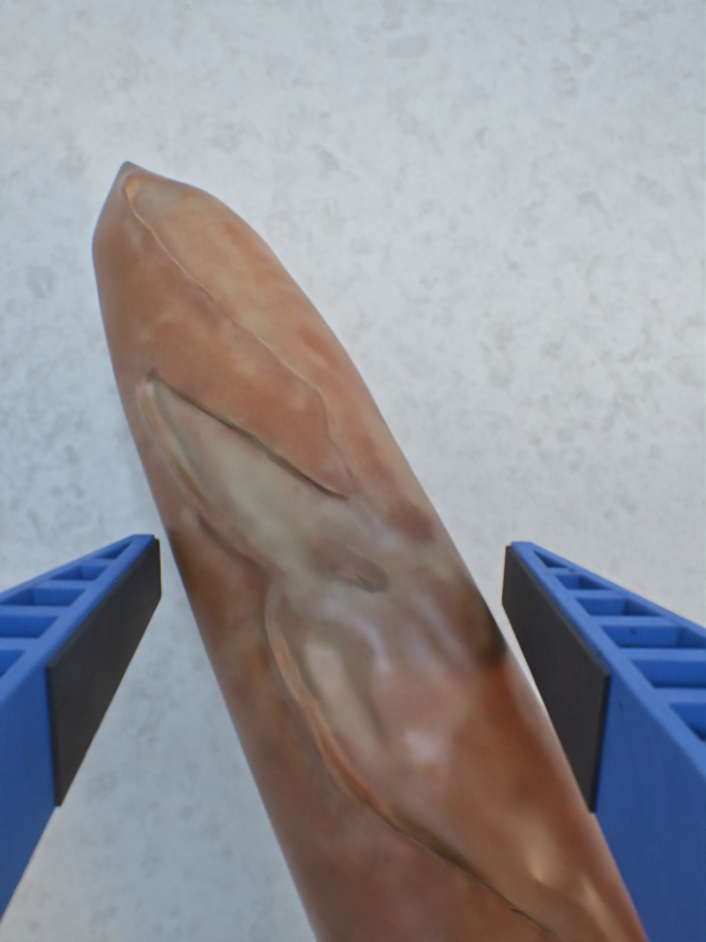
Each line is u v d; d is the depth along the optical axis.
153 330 0.153
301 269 0.220
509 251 0.224
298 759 0.130
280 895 0.195
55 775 0.100
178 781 0.198
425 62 0.231
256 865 0.196
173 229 0.161
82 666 0.108
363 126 0.227
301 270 0.220
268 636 0.134
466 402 0.216
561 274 0.223
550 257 0.224
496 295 0.221
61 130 0.222
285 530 0.140
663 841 0.082
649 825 0.086
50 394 0.211
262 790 0.137
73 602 0.123
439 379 0.217
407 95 0.229
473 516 0.212
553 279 0.223
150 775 0.198
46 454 0.209
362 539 0.141
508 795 0.127
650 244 0.226
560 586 0.129
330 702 0.132
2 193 0.219
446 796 0.125
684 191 0.229
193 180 0.222
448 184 0.226
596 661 0.102
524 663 0.207
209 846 0.196
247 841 0.197
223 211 0.167
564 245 0.225
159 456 0.150
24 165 0.220
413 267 0.221
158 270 0.155
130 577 0.132
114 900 0.193
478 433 0.215
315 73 0.229
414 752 0.127
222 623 0.140
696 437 0.218
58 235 0.218
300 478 0.143
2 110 0.222
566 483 0.215
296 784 0.130
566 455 0.216
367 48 0.231
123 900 0.193
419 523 0.146
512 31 0.234
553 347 0.220
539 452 0.215
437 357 0.218
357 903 0.123
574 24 0.235
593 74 0.233
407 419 0.215
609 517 0.214
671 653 0.103
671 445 0.218
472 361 0.218
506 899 0.120
